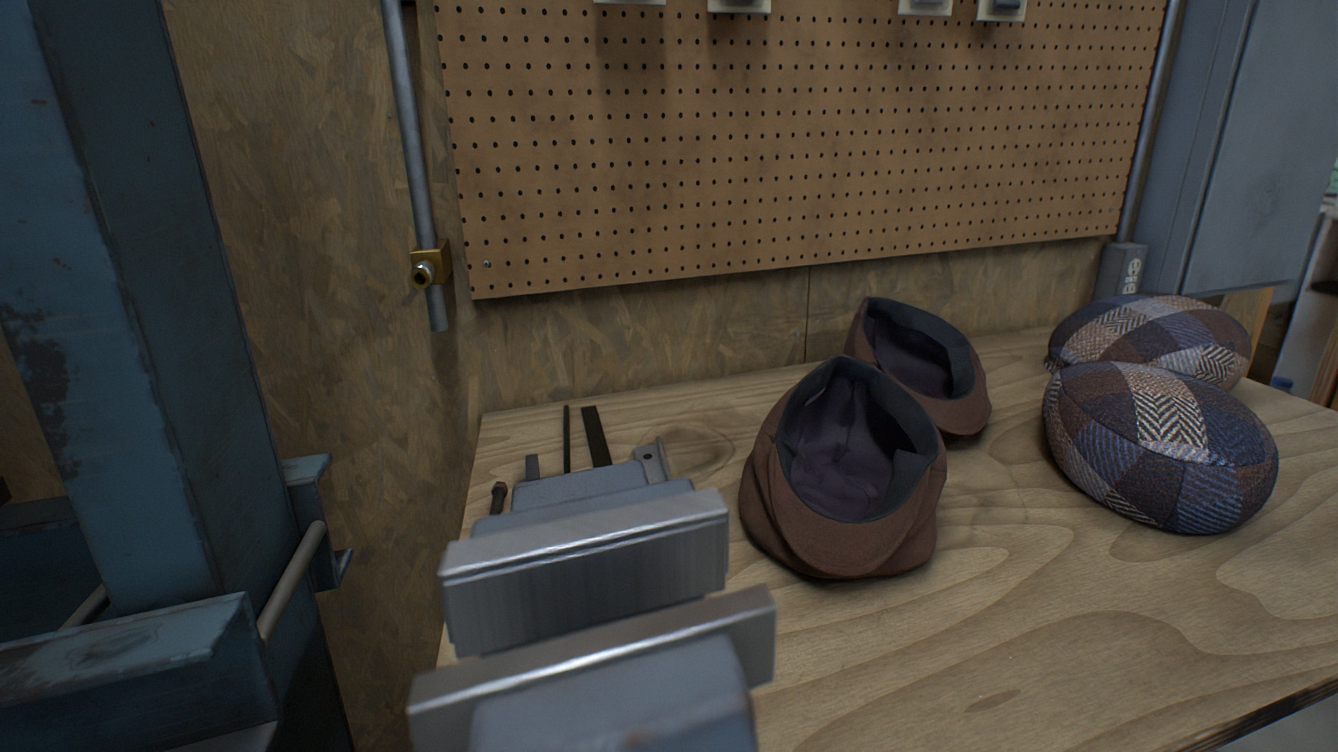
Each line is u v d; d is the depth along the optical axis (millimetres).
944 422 656
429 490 786
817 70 754
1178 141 954
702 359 853
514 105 659
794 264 828
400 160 660
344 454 738
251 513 409
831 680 404
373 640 826
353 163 647
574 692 166
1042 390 808
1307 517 553
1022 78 851
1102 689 394
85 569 441
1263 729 1328
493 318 744
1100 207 971
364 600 804
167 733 370
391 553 796
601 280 750
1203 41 907
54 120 276
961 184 874
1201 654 418
